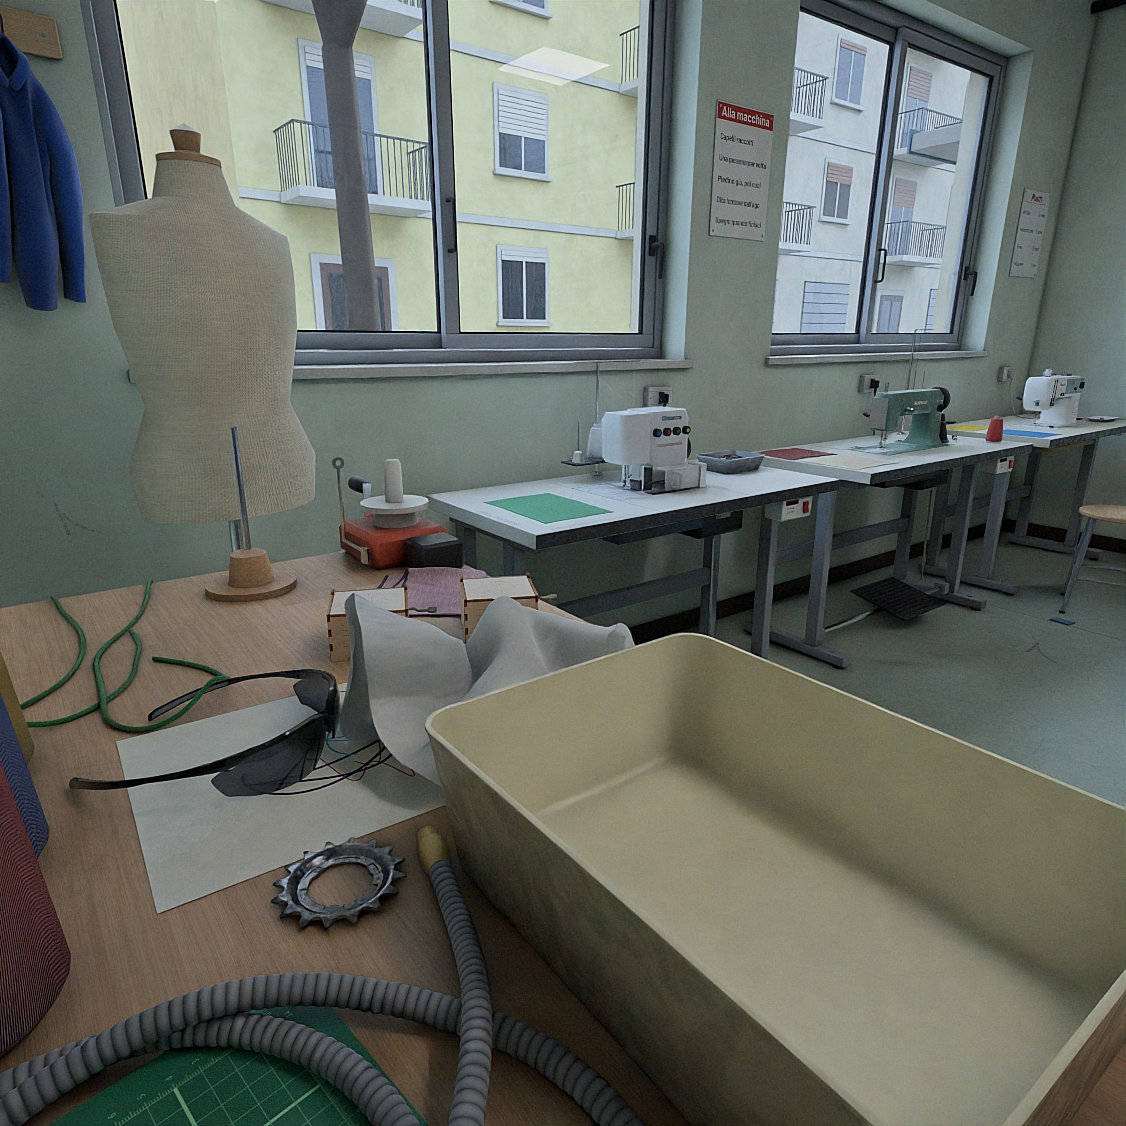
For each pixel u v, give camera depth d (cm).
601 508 200.2
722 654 52.1
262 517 203.7
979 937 38.4
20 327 164.7
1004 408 449.1
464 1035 30.3
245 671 68.3
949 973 36.2
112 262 125.6
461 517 201.1
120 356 176.5
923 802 41.4
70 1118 29.8
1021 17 365.7
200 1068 31.6
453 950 36.1
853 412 358.4
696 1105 28.6
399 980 36.0
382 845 45.3
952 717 247.7
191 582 92.4
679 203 273.9
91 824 47.4
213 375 134.7
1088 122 416.2
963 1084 31.1
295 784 51.3
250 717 60.1
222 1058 32.0
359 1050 32.3
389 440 220.6
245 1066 31.7
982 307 415.0
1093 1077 29.7
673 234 278.4
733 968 36.3
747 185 283.2
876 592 328.0
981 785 39.0
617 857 43.7
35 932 32.7
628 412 222.8
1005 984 35.7
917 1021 33.7
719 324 291.6
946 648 301.9
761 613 265.6
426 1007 33.1
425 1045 32.8
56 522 176.3
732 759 51.7
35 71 157.5
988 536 366.4
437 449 230.6
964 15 339.2
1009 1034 33.3
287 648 73.3
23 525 172.8
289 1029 31.8
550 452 256.6
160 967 36.9
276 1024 32.0
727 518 252.5
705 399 296.3
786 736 48.2
